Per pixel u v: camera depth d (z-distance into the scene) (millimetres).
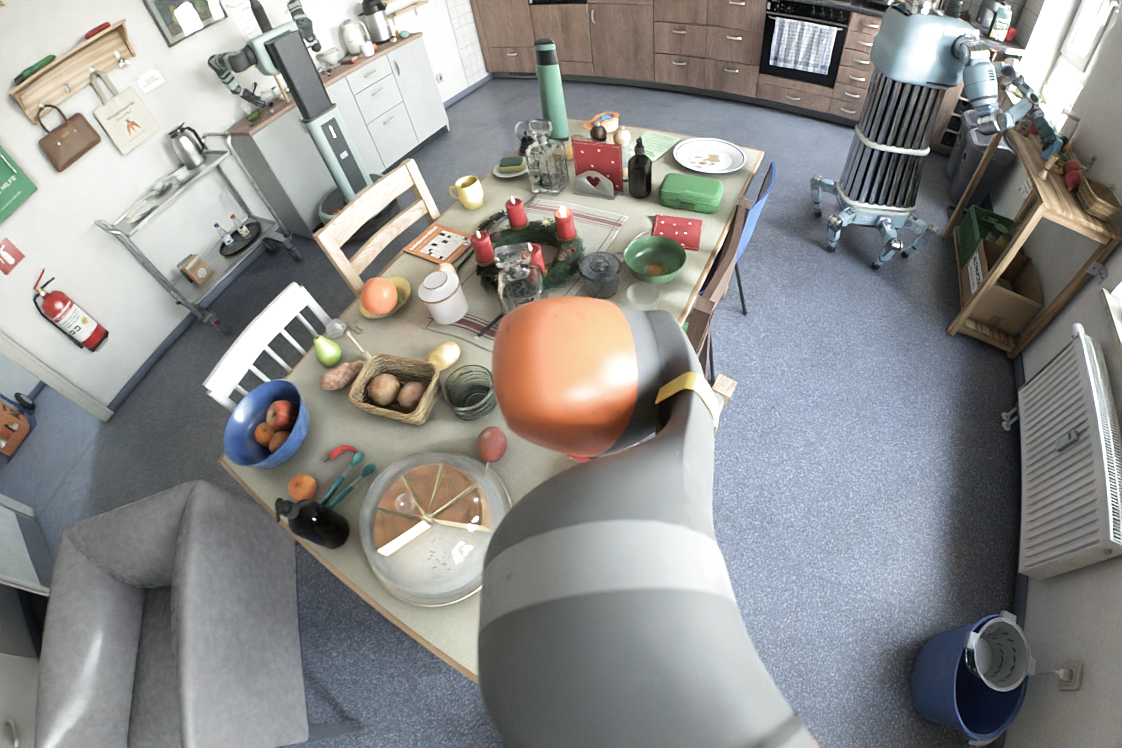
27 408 2207
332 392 1028
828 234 2042
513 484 847
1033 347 1508
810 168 2623
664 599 163
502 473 862
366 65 2515
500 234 1198
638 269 1127
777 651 1196
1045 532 993
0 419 1916
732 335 1905
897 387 1658
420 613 719
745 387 1750
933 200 2359
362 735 1149
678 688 137
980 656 926
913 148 1606
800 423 1630
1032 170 1229
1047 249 1519
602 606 160
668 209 1283
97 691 725
